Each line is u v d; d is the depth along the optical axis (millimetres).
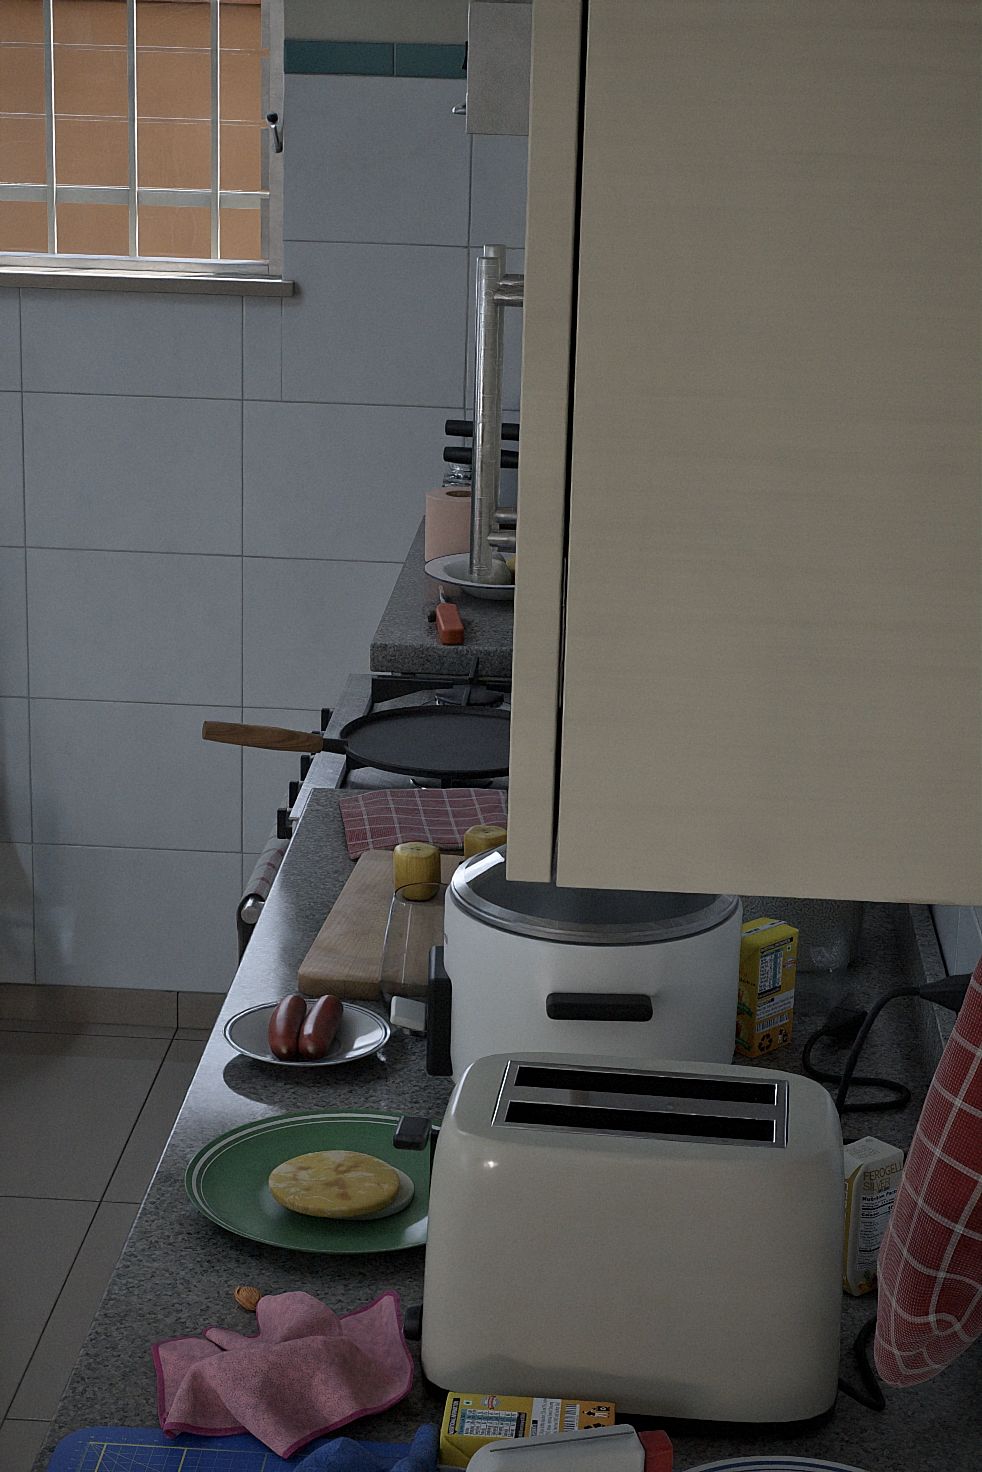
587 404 1016
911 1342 1484
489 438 1437
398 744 3123
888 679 1039
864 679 1039
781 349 1005
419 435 4308
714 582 1032
